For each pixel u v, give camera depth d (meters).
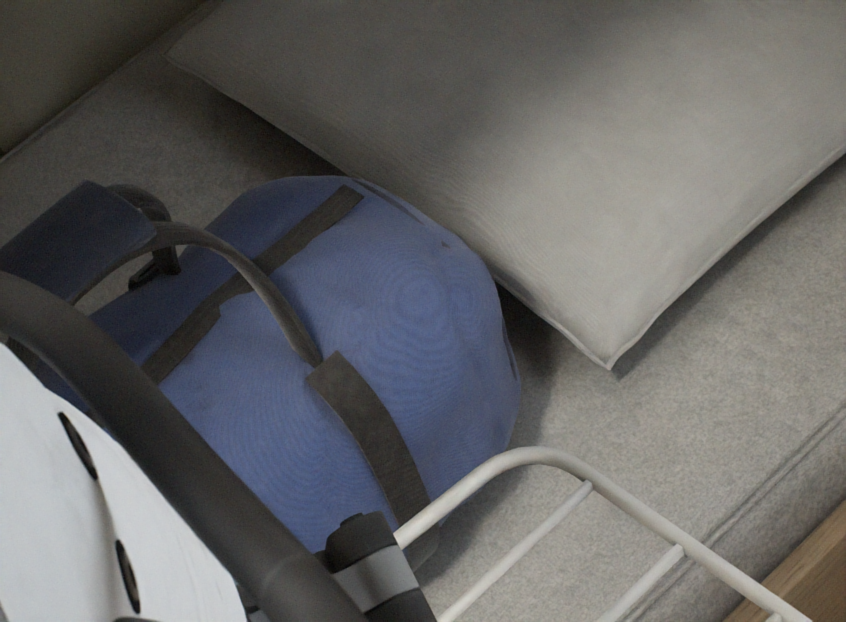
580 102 1.491
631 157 1.456
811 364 1.443
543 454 0.882
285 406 1.220
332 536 0.390
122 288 1.658
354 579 0.386
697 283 1.509
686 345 1.474
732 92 1.481
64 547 0.193
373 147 1.566
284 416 1.219
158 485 0.215
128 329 1.290
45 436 0.203
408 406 1.244
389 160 1.554
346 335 1.234
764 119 1.470
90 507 0.210
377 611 0.385
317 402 1.221
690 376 1.455
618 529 1.387
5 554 0.173
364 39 1.610
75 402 1.261
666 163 1.450
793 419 1.421
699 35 1.518
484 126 1.508
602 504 1.400
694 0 1.543
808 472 1.411
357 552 0.387
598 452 1.427
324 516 1.229
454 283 1.277
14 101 1.863
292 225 1.310
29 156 1.792
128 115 1.789
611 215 1.440
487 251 1.488
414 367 1.246
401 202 1.333
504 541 1.400
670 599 1.368
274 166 1.703
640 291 1.424
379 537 0.388
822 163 1.485
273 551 0.197
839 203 1.529
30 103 1.876
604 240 1.434
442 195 1.515
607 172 1.456
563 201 1.457
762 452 1.410
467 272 1.289
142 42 1.931
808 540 1.437
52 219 1.164
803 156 1.478
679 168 1.448
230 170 1.714
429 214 1.533
